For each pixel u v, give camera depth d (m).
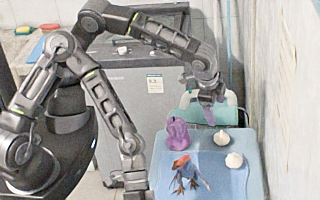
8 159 1.097
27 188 1.214
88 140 1.406
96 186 2.584
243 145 1.509
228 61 2.574
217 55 2.590
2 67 1.238
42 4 2.612
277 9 1.023
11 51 2.635
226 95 1.598
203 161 1.460
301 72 0.738
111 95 1.136
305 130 0.718
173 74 2.030
